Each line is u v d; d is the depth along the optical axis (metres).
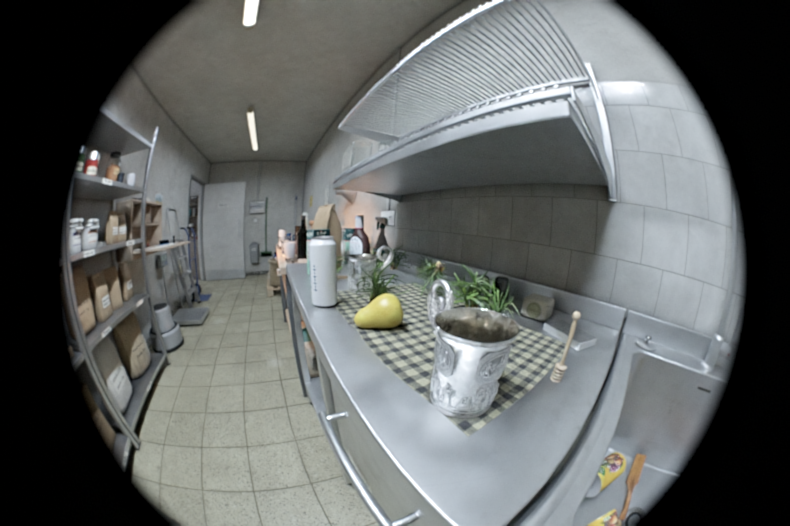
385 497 0.315
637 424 0.222
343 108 2.204
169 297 1.808
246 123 2.097
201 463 0.477
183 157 1.877
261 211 4.157
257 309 2.591
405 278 0.881
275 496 0.509
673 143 0.170
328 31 0.860
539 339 0.393
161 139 1.116
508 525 0.335
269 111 1.954
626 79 0.213
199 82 0.878
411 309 0.555
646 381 0.241
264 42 0.782
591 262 0.473
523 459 0.142
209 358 1.370
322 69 1.353
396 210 1.316
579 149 0.267
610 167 0.349
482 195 0.793
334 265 0.524
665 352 0.228
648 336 0.278
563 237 0.545
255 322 2.224
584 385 0.232
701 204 0.139
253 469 0.612
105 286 0.419
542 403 0.219
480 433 0.188
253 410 1.019
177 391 0.857
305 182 4.494
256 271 4.389
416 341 0.397
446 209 0.966
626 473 0.157
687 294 0.206
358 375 0.290
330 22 0.765
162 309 1.212
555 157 0.341
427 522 0.182
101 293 0.368
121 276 0.644
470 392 0.204
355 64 1.341
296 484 0.618
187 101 1.046
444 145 0.405
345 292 0.660
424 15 0.743
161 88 0.588
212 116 1.589
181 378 0.996
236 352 1.581
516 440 0.169
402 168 0.625
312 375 1.317
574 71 0.321
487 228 0.791
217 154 2.903
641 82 0.169
